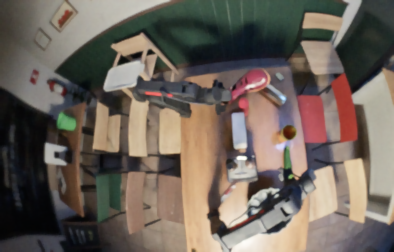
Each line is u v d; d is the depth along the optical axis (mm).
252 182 804
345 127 822
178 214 1097
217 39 1458
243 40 1480
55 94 1363
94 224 1374
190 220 802
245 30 1335
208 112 931
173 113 1294
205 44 1524
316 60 1208
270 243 703
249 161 686
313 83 1622
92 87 2034
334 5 836
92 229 1311
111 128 1380
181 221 1080
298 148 804
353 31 974
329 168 999
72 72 1473
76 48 1101
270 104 885
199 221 794
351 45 1094
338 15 936
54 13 356
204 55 1716
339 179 1339
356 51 1042
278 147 824
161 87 566
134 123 993
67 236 810
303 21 1045
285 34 1354
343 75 804
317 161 1432
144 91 566
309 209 956
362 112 1437
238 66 1813
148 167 1700
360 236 1053
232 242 365
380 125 1003
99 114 1065
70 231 918
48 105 1220
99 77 1810
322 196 960
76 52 1141
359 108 1456
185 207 824
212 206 805
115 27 1049
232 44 1541
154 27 1194
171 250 1429
